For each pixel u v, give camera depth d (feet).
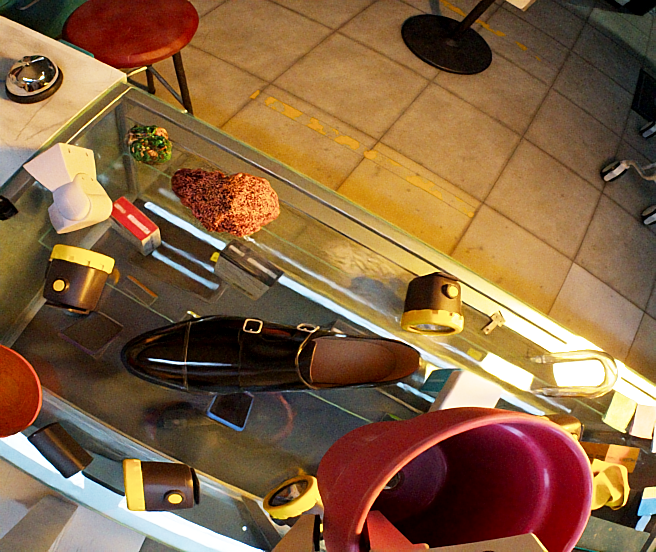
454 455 1.082
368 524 0.679
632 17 8.990
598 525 2.139
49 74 1.844
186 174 1.965
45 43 1.992
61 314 3.077
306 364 1.672
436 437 0.704
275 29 6.071
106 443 2.933
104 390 3.037
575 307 6.211
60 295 1.612
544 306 6.072
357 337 1.787
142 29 3.186
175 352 1.698
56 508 3.680
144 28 3.192
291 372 1.670
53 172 1.631
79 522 3.978
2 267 2.308
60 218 1.693
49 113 1.927
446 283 2.023
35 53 1.966
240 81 5.719
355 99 6.085
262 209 1.886
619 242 6.740
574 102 7.280
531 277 6.121
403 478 1.077
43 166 1.619
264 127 5.644
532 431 0.843
